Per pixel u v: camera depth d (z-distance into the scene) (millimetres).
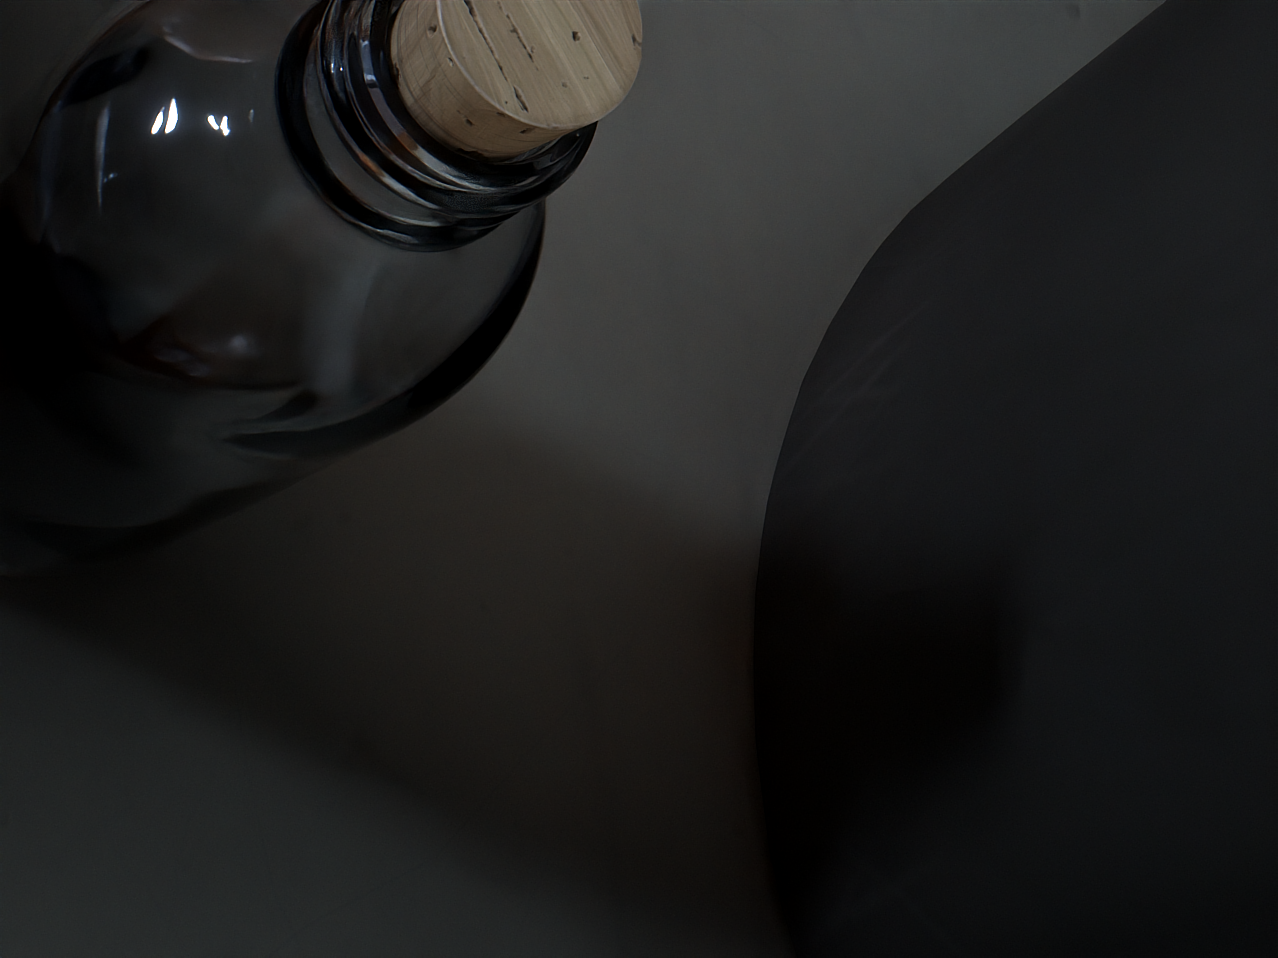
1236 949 191
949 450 231
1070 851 207
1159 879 198
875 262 279
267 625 222
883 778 229
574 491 249
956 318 241
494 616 237
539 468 247
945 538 227
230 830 212
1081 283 221
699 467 261
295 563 226
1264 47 213
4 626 206
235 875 211
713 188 276
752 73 287
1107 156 230
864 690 234
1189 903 195
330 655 225
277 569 224
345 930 216
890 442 242
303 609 225
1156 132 223
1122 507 204
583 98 145
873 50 302
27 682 206
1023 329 227
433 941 221
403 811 224
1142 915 200
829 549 245
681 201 272
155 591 216
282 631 222
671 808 243
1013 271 235
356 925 217
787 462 262
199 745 213
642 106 274
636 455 256
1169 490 199
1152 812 198
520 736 235
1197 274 204
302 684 222
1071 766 206
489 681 235
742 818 248
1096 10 334
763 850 248
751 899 245
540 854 231
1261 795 187
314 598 226
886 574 234
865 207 291
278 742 218
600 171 266
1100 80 250
